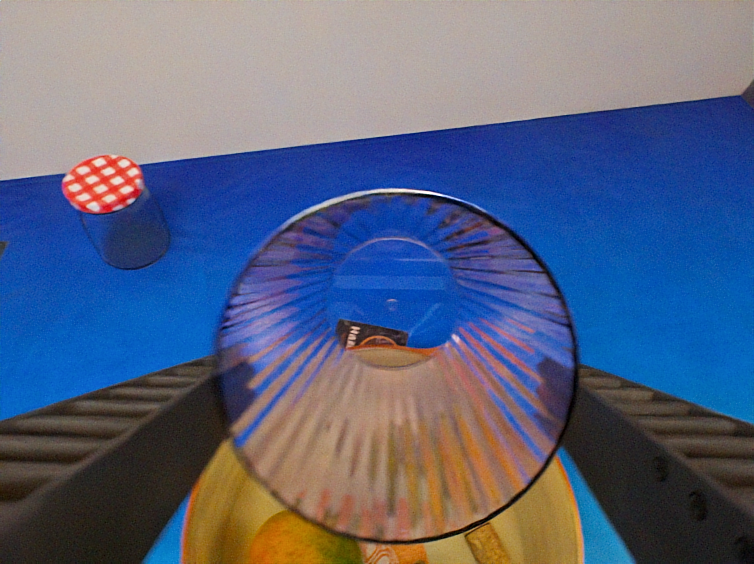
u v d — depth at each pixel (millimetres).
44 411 94
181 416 102
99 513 74
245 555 379
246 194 600
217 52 529
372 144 664
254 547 325
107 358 472
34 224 556
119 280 521
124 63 515
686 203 636
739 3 640
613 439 99
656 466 81
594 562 399
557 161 667
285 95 589
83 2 462
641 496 87
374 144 664
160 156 616
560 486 320
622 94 718
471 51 602
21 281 514
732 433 94
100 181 464
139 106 557
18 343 475
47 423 90
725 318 540
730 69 730
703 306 547
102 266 530
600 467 105
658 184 653
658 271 571
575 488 431
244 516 391
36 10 458
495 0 557
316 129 639
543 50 625
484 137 686
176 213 577
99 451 76
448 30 573
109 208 453
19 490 71
